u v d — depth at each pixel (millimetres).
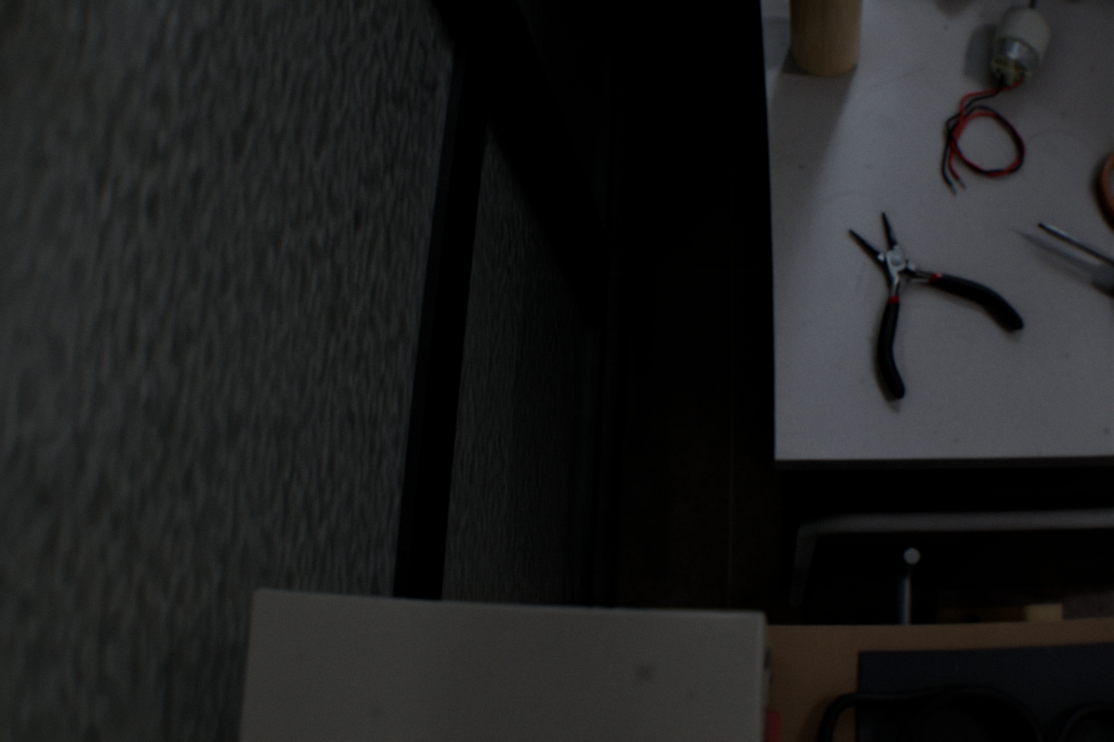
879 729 454
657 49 1557
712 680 259
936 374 581
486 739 267
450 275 750
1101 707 421
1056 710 435
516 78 936
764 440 1324
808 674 472
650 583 1298
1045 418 557
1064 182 598
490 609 278
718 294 1403
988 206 605
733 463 1324
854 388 590
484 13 830
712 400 1357
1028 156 610
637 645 266
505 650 274
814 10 594
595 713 263
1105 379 554
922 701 448
